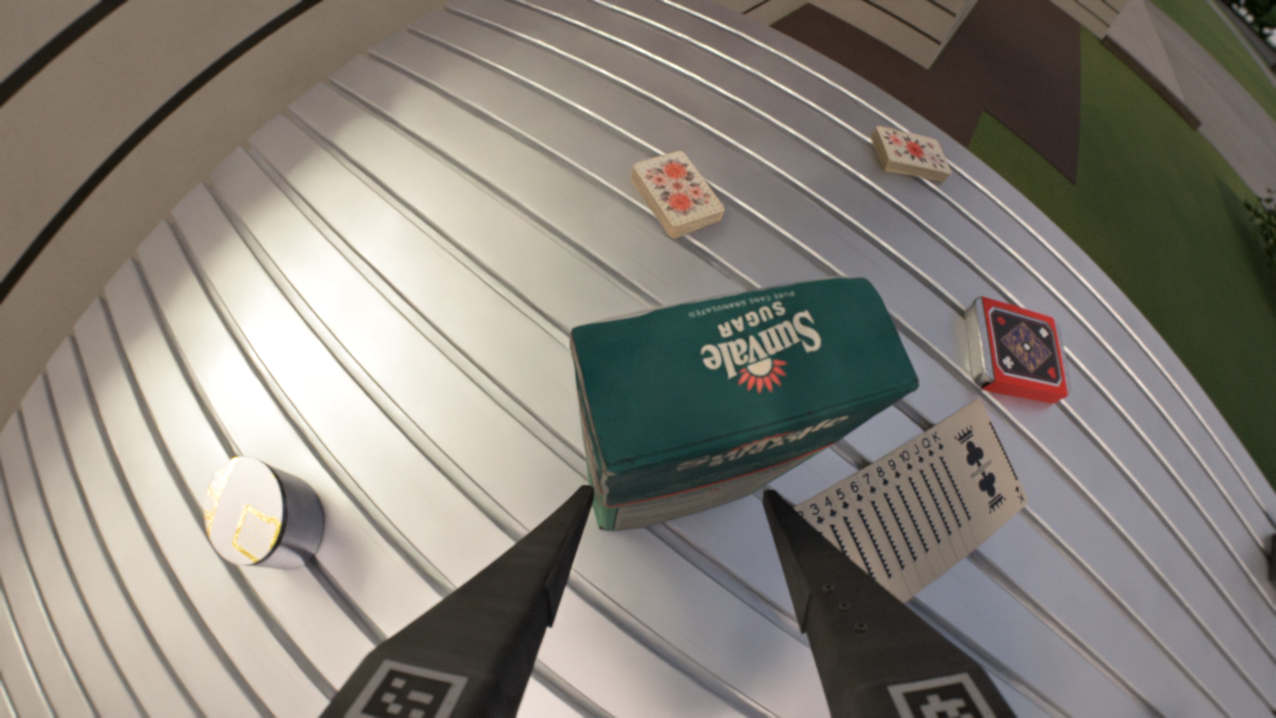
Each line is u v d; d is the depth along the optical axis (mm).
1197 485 317
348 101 398
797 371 131
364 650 242
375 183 375
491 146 379
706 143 394
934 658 85
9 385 317
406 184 361
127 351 290
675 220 346
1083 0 2332
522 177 368
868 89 451
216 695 212
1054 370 325
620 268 344
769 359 132
